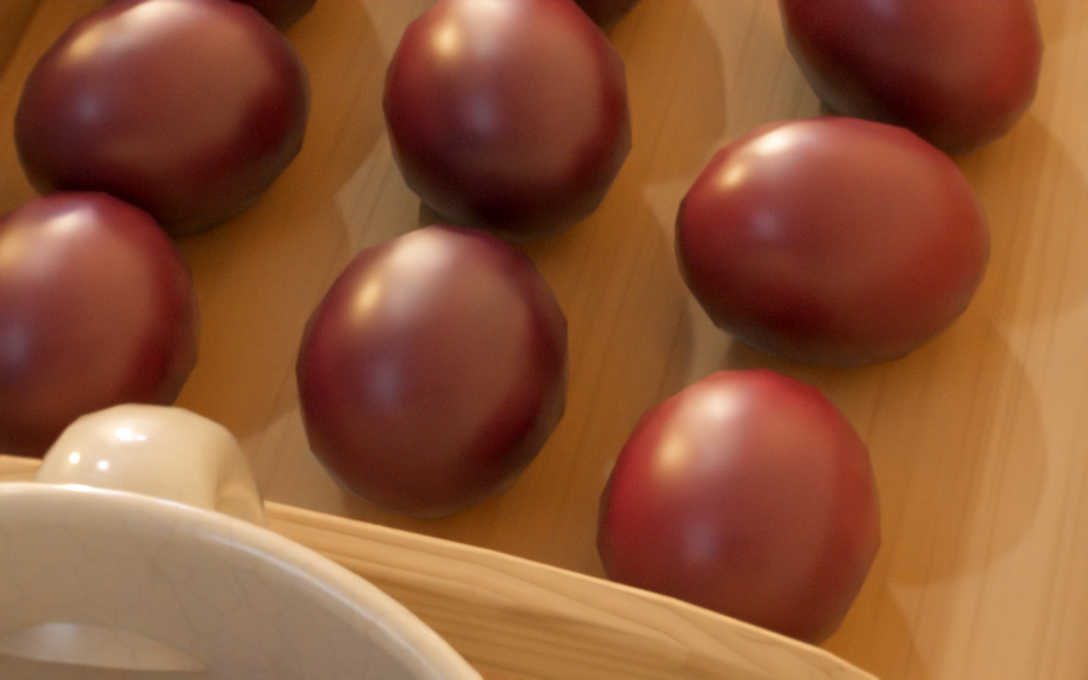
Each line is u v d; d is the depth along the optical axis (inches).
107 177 16.07
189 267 15.94
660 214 17.31
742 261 15.51
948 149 17.10
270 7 17.47
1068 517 15.85
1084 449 16.16
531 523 15.83
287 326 16.73
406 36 16.72
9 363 14.86
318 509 15.88
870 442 16.19
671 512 14.19
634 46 18.23
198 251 17.11
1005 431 16.24
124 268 15.27
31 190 17.43
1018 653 15.26
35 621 9.60
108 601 9.46
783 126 15.92
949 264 15.71
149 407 10.44
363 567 12.15
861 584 14.52
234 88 16.29
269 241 17.16
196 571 9.18
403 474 14.79
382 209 17.33
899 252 15.50
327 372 14.92
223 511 10.81
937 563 15.65
